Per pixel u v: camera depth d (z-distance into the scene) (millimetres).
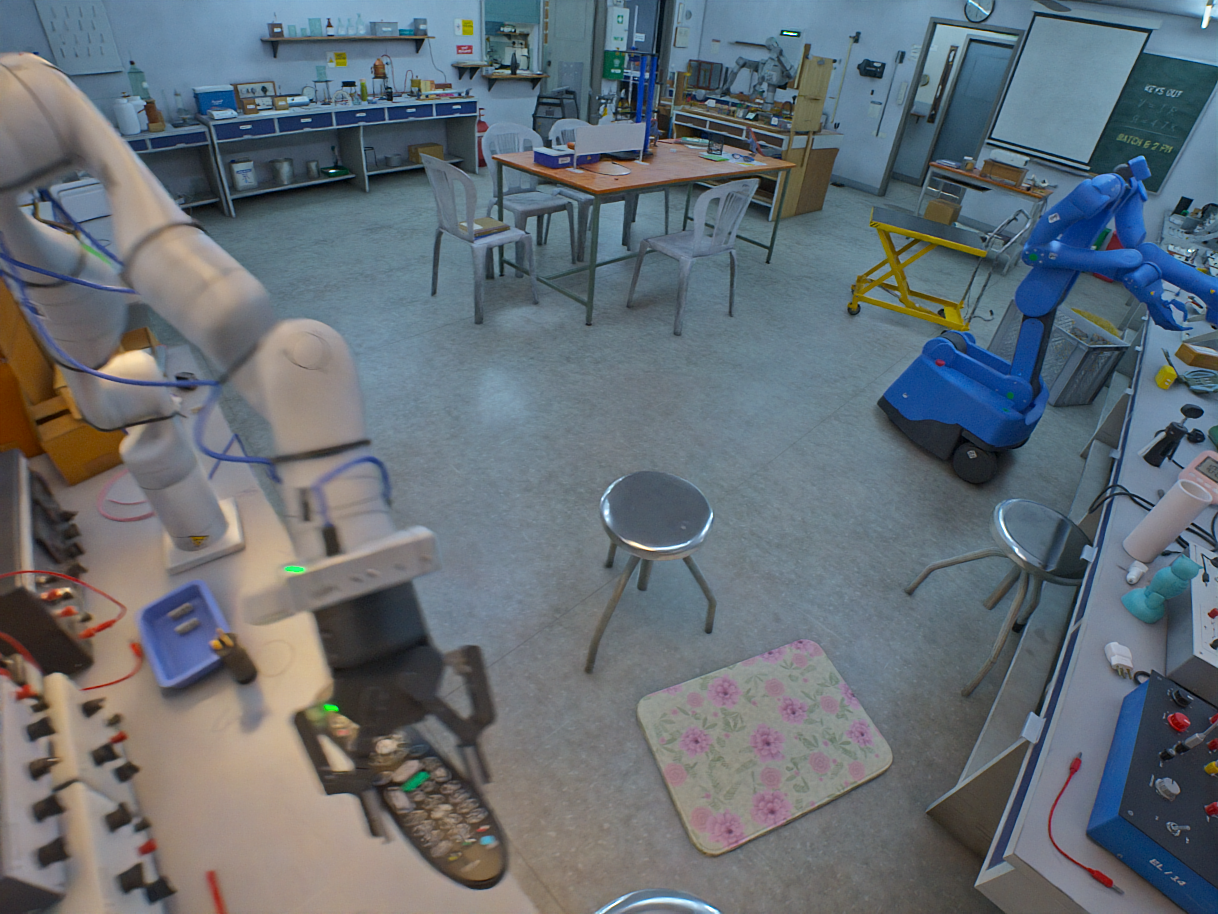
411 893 523
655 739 1359
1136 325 3727
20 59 332
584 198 3671
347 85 4506
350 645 341
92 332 509
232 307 371
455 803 351
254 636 736
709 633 1640
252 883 508
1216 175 4320
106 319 514
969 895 1101
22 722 443
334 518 361
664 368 2821
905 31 5736
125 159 364
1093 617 876
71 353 519
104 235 1921
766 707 1444
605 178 2831
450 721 370
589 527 1943
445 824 337
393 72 5087
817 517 2069
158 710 634
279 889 508
